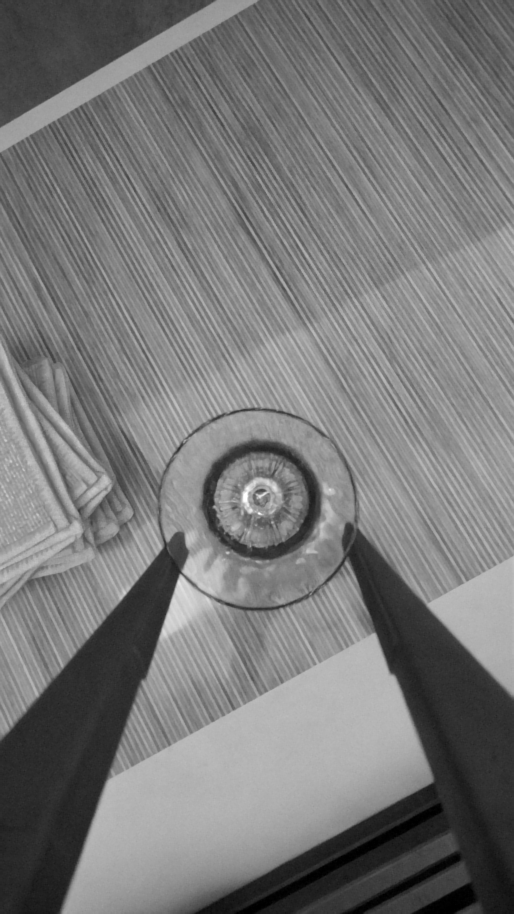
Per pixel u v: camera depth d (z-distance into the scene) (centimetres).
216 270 35.1
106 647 9.9
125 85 37.3
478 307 33.2
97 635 10.4
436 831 26.8
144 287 35.4
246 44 36.8
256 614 32.3
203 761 31.7
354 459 32.8
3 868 5.8
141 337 35.0
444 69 35.3
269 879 29.9
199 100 36.7
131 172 36.5
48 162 37.2
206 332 34.7
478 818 6.0
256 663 31.9
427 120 35.0
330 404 33.4
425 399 32.9
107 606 33.2
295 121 35.8
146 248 35.8
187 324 34.9
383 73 35.7
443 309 33.4
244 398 33.9
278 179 35.5
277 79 36.3
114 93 37.4
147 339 35.0
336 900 26.5
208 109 36.5
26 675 33.1
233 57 36.8
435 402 32.8
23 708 32.9
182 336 34.8
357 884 26.5
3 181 37.3
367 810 30.5
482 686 8.0
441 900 27.1
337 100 35.7
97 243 36.1
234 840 31.0
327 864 28.9
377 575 11.9
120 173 36.6
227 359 34.3
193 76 36.9
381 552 32.0
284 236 35.0
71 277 36.0
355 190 34.9
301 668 31.7
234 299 34.8
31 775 7.0
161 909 30.9
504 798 6.1
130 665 9.8
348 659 31.6
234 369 34.2
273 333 34.2
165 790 31.7
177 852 31.2
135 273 35.6
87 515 26.7
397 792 30.5
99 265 35.9
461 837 6.5
